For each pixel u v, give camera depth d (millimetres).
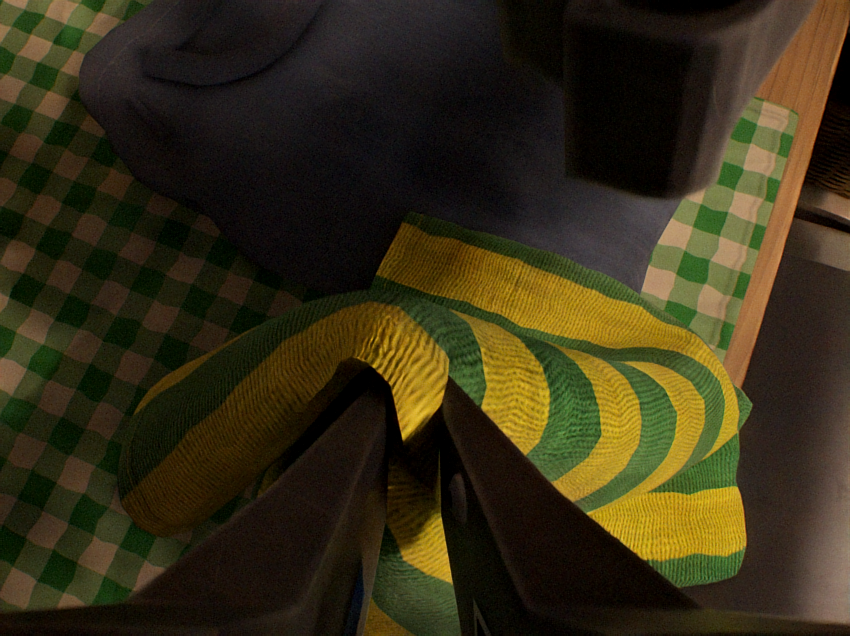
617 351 270
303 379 139
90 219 351
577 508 86
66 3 385
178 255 345
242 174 323
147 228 349
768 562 913
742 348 328
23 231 350
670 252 339
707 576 281
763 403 968
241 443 156
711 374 257
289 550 78
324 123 334
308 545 79
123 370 330
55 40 380
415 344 114
